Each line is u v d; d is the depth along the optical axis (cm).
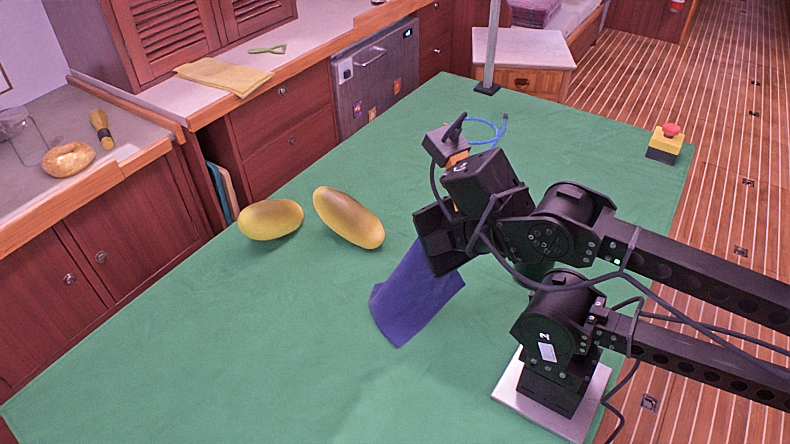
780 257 188.2
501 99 129.6
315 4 167.9
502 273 82.4
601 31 383.5
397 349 71.5
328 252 87.2
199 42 127.9
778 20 420.7
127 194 108.6
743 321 165.0
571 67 155.8
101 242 106.8
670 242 43.4
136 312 77.3
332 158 109.9
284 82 131.7
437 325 74.6
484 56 161.8
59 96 129.5
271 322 75.6
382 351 71.3
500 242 51.9
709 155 245.6
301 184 102.8
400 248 87.6
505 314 75.8
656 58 342.3
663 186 99.6
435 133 55.5
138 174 109.3
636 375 151.3
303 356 70.8
